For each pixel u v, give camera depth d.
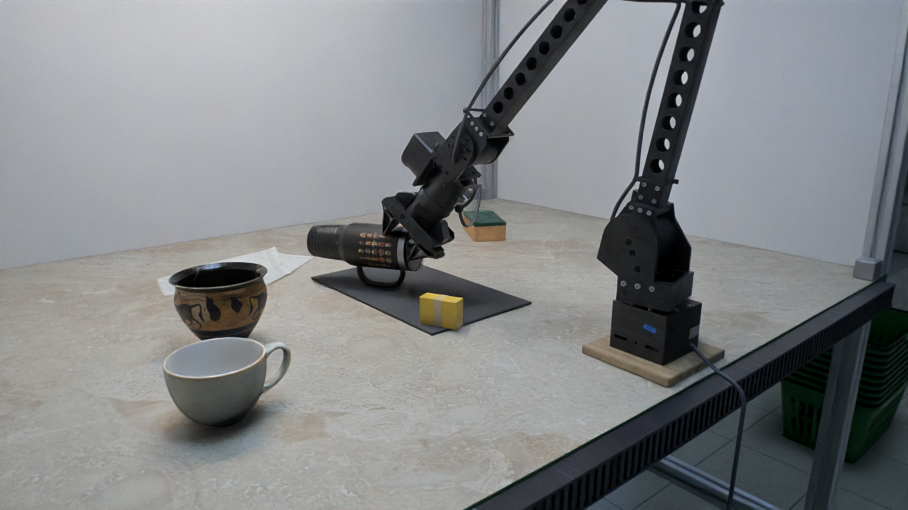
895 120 1.128
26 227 1.268
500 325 0.954
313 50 1.588
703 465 2.009
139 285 1.152
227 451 0.622
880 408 1.971
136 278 1.195
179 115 1.415
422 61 1.806
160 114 1.388
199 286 0.897
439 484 0.571
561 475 0.588
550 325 0.953
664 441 0.684
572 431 0.658
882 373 1.865
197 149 1.456
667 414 0.697
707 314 0.996
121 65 1.318
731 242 1.452
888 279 3.952
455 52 1.874
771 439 2.153
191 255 1.360
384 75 1.735
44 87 1.238
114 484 0.568
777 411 2.341
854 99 1.201
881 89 1.163
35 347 0.872
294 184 1.631
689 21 0.707
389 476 0.582
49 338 0.905
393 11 1.711
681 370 0.770
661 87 1.523
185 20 1.381
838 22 1.199
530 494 0.561
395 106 1.779
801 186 1.308
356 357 0.842
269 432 0.657
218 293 0.804
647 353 0.798
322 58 1.608
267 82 1.529
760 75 1.334
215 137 1.477
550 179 1.860
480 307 1.020
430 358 0.838
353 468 0.595
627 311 0.811
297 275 1.212
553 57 0.831
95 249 1.360
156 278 1.194
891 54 1.140
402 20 1.735
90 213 1.339
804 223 1.316
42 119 1.247
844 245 1.262
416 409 0.705
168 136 1.409
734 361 0.829
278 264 1.272
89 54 1.276
